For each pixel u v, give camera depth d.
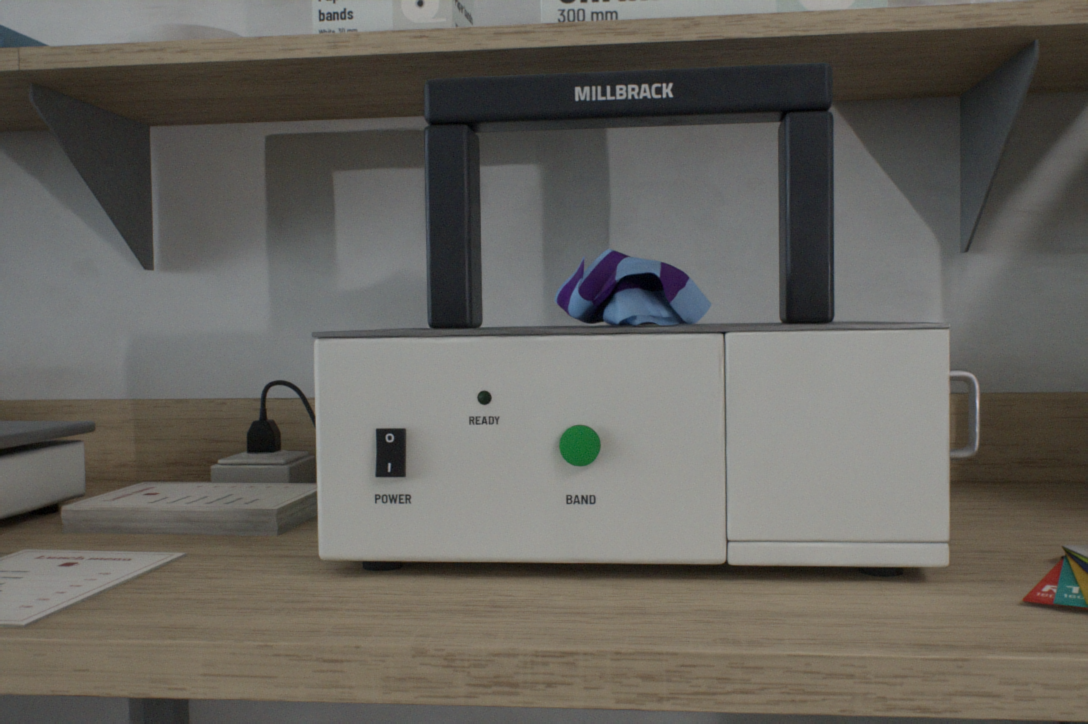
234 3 1.311
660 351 0.770
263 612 0.711
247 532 0.970
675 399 0.770
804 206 0.881
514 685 0.628
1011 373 1.227
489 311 1.291
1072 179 1.211
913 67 1.072
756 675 0.612
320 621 0.688
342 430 0.798
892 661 0.603
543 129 0.949
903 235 1.234
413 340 0.790
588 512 0.780
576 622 0.676
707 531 0.771
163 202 1.331
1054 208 1.214
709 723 1.281
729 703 0.614
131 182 1.276
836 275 1.244
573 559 0.783
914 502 0.754
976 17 0.927
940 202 1.228
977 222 1.161
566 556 0.783
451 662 0.631
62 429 1.074
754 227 1.252
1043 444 1.206
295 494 1.044
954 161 1.224
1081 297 1.215
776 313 1.253
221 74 1.056
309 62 1.013
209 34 1.073
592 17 1.068
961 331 1.231
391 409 0.793
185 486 1.106
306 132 1.307
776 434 0.763
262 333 1.323
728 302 1.259
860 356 0.754
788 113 0.882
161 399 1.325
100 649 0.655
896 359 0.752
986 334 1.228
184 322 1.334
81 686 0.658
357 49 0.989
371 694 0.637
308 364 1.319
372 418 0.795
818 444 0.760
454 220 0.914
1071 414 1.201
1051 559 0.828
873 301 1.240
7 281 1.358
